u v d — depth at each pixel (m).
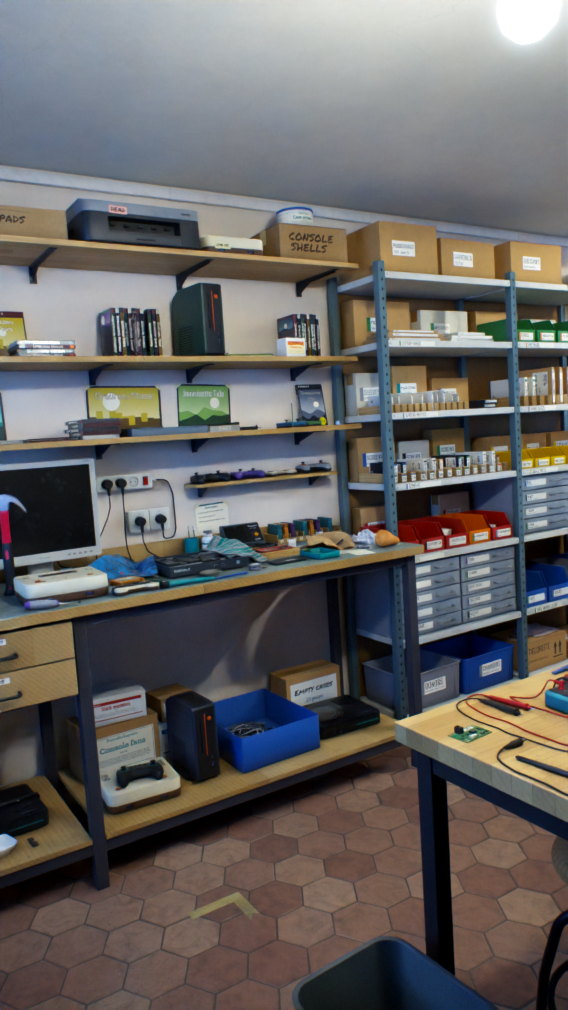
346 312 3.354
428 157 2.820
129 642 2.963
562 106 2.431
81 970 1.963
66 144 2.483
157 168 2.755
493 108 2.413
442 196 3.316
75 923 2.159
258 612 3.272
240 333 3.160
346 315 3.357
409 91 2.252
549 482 3.709
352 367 3.445
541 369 3.749
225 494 3.158
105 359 2.566
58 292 2.752
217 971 1.928
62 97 2.147
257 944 2.021
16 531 2.546
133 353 2.755
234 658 3.219
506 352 3.712
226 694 3.205
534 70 2.166
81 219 2.474
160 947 2.037
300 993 1.306
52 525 2.616
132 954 2.012
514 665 3.791
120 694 2.698
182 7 1.738
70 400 2.795
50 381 2.752
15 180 2.634
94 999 1.857
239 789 2.559
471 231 3.806
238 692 3.237
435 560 3.330
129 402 2.913
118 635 2.937
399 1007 1.414
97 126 2.358
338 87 2.196
